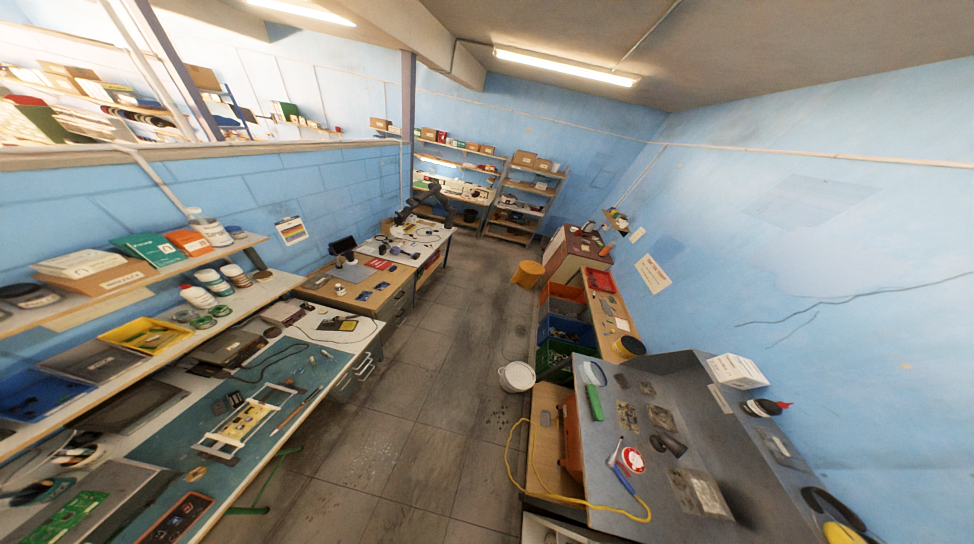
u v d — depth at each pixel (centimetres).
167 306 89.7
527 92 292.5
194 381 95.0
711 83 159.1
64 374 62.3
